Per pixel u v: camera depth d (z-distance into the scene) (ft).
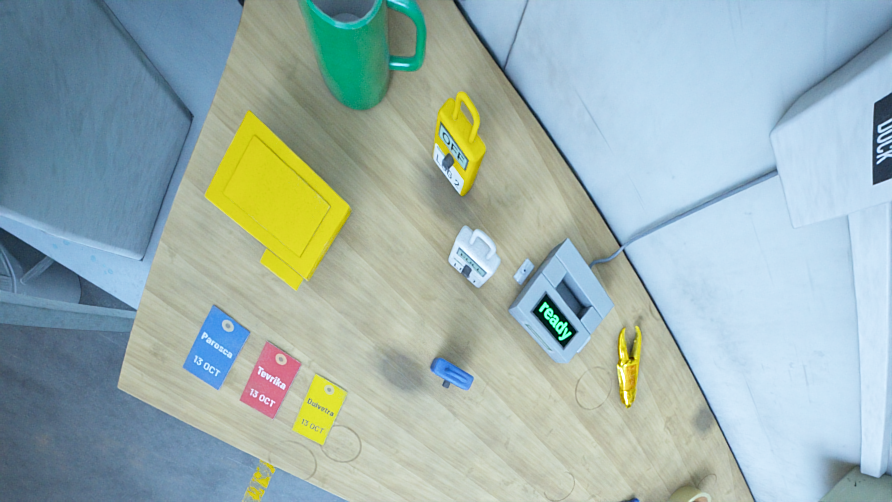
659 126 0.750
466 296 1.216
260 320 1.070
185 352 1.049
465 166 0.853
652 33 0.580
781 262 0.853
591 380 1.571
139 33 1.141
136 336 0.971
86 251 1.456
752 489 2.518
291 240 0.861
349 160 0.890
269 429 1.289
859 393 1.021
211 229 0.884
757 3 0.466
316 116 0.805
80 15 0.871
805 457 1.602
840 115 0.458
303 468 1.426
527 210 1.099
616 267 1.293
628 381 1.551
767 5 0.462
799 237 0.755
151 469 3.540
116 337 2.743
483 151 0.807
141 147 1.182
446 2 0.730
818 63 0.477
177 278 0.925
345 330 1.169
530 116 0.936
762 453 1.918
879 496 1.199
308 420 1.310
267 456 1.349
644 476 2.066
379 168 0.923
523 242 1.157
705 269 1.080
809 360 1.078
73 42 0.878
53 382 2.737
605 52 0.665
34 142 0.899
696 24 0.528
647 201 0.995
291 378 1.202
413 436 1.488
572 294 1.274
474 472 1.693
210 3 1.148
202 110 1.311
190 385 1.111
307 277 0.934
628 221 1.129
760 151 0.648
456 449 1.588
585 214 1.151
